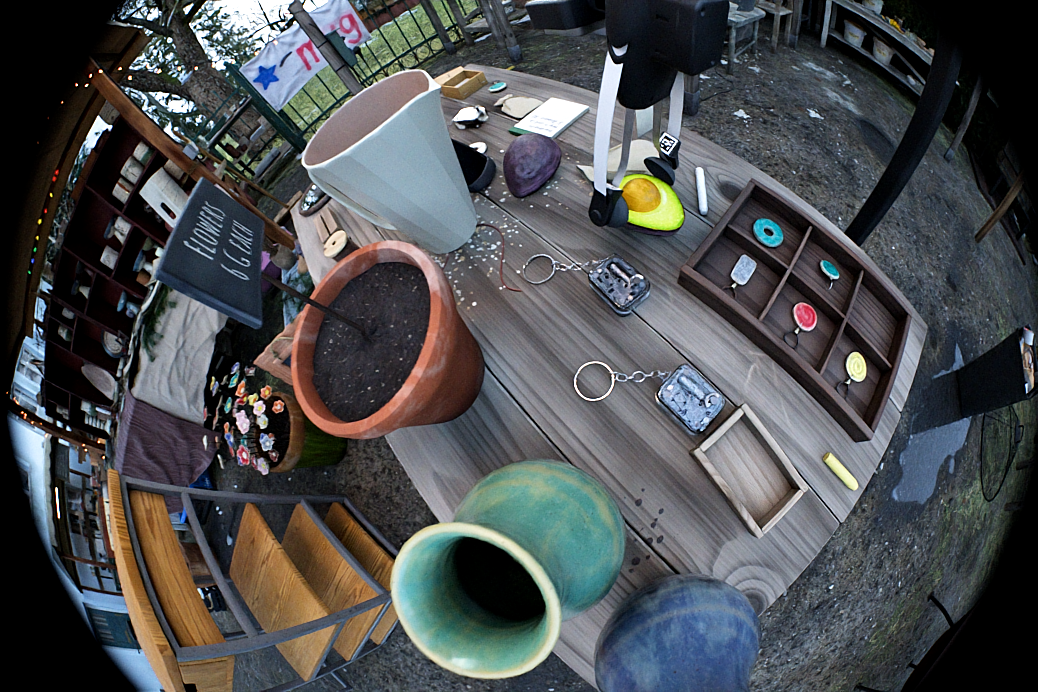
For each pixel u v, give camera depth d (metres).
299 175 2.328
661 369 0.276
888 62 0.822
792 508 0.198
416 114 0.210
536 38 2.121
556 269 0.336
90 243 0.512
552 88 0.469
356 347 0.233
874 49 0.863
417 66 2.437
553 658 0.738
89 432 0.687
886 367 0.187
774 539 0.193
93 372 0.742
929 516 0.413
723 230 0.282
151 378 0.784
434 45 2.730
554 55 1.894
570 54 1.850
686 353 0.274
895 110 0.960
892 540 0.483
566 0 0.132
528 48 2.052
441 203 0.304
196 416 1.092
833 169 1.021
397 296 0.236
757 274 0.272
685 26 0.102
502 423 0.298
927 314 0.673
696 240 0.307
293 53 1.521
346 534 1.010
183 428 1.028
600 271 0.301
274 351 0.836
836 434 0.204
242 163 2.359
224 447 1.475
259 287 0.133
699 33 0.102
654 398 0.269
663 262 0.309
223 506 1.330
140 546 0.222
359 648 0.674
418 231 0.329
